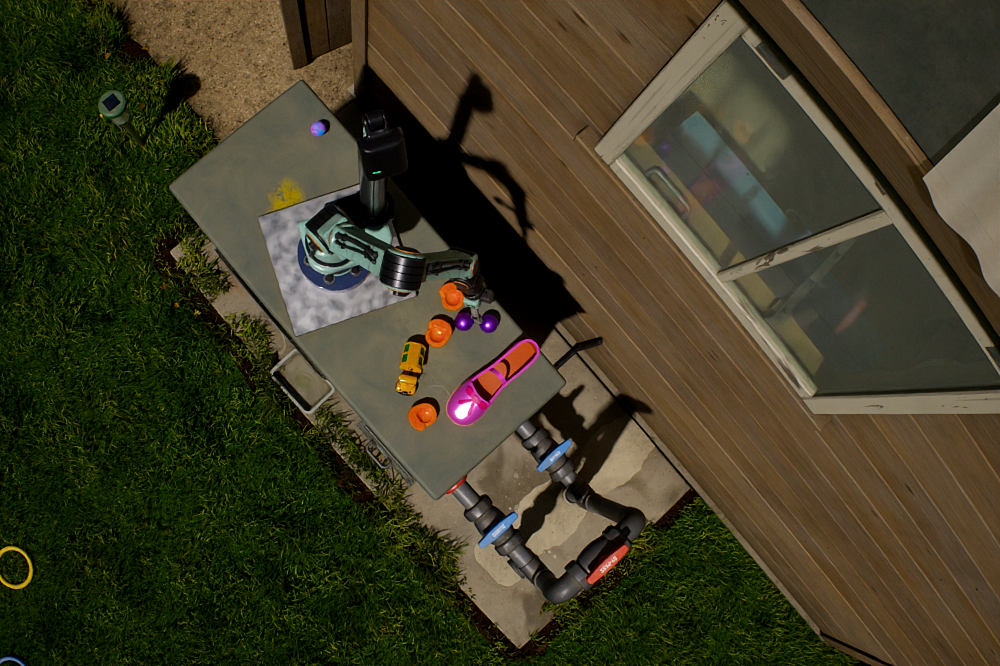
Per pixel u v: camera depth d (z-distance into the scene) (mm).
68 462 2375
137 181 2515
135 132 2405
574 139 1476
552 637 2571
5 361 2398
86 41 2527
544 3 1267
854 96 656
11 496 2361
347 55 2647
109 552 2396
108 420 2416
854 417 1403
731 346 1650
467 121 1981
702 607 2646
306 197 1860
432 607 2505
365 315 1856
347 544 2485
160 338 2484
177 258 2500
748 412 1828
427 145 2412
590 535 2609
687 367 1961
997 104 623
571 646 2581
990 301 691
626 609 2598
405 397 1852
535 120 1645
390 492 2522
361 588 2504
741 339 1498
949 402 1057
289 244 1829
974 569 1375
